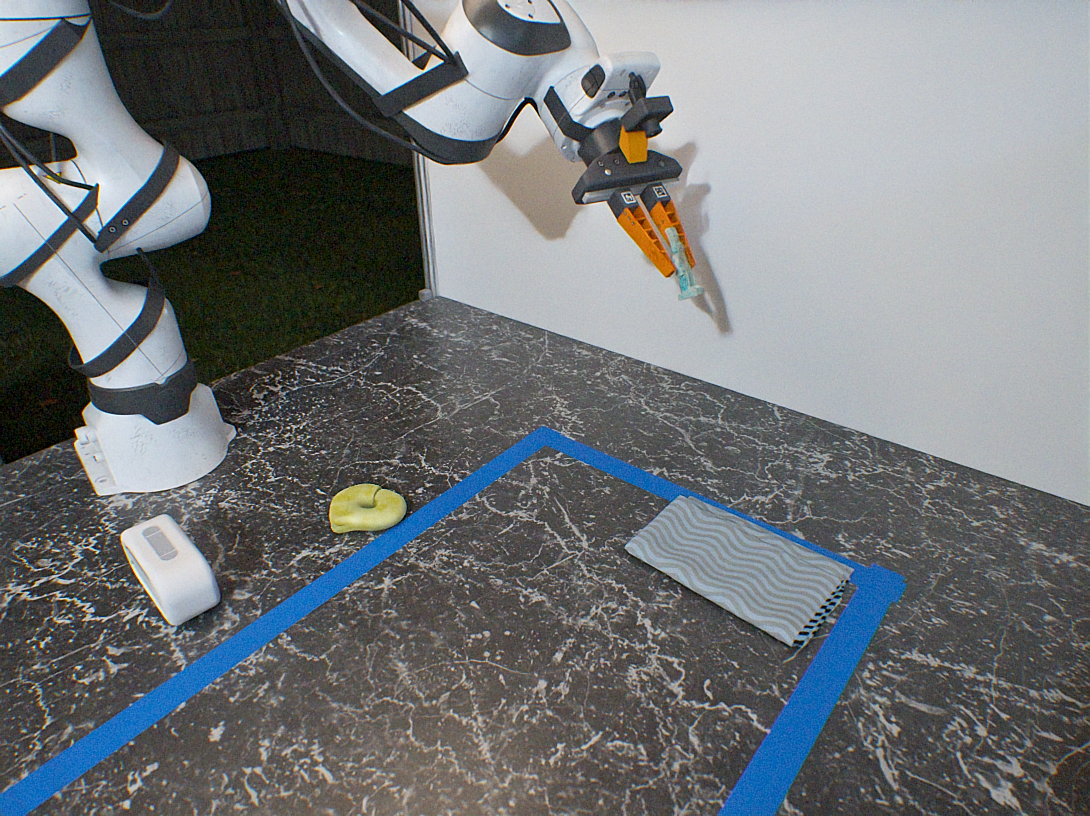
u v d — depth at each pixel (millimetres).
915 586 749
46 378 2776
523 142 1176
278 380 1156
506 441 995
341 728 610
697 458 955
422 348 1254
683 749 591
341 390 1125
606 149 705
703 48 931
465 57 667
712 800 554
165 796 559
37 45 660
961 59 763
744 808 548
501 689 643
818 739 598
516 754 589
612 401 1088
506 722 614
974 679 647
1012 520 839
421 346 1261
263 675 658
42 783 568
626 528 833
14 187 714
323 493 896
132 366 834
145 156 769
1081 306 784
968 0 739
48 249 734
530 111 1143
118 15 5466
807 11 838
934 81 787
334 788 564
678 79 969
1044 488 884
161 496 893
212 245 4277
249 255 4079
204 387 953
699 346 1120
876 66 816
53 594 748
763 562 770
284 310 3399
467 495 890
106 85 727
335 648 685
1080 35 695
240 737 603
